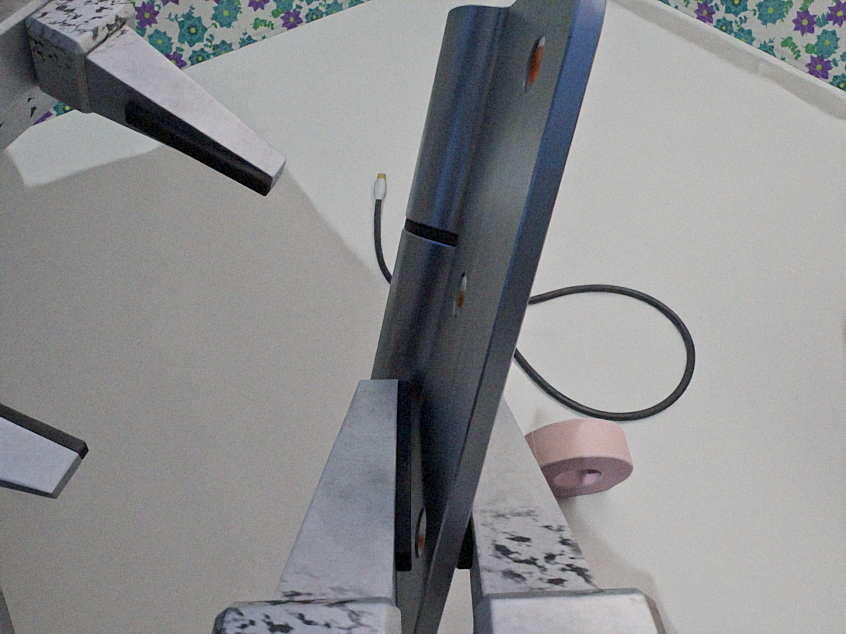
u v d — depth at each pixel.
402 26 0.761
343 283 0.506
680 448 0.412
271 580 0.365
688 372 0.441
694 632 0.344
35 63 0.113
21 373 0.457
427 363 0.098
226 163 0.118
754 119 0.634
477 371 0.064
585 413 0.425
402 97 0.667
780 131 0.621
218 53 0.724
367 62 0.711
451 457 0.068
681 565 0.366
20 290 0.507
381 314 0.486
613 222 0.544
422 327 0.097
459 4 0.793
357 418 0.087
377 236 0.529
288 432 0.424
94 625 0.351
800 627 0.344
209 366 0.458
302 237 0.539
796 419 0.424
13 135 0.129
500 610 0.058
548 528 0.069
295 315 0.486
